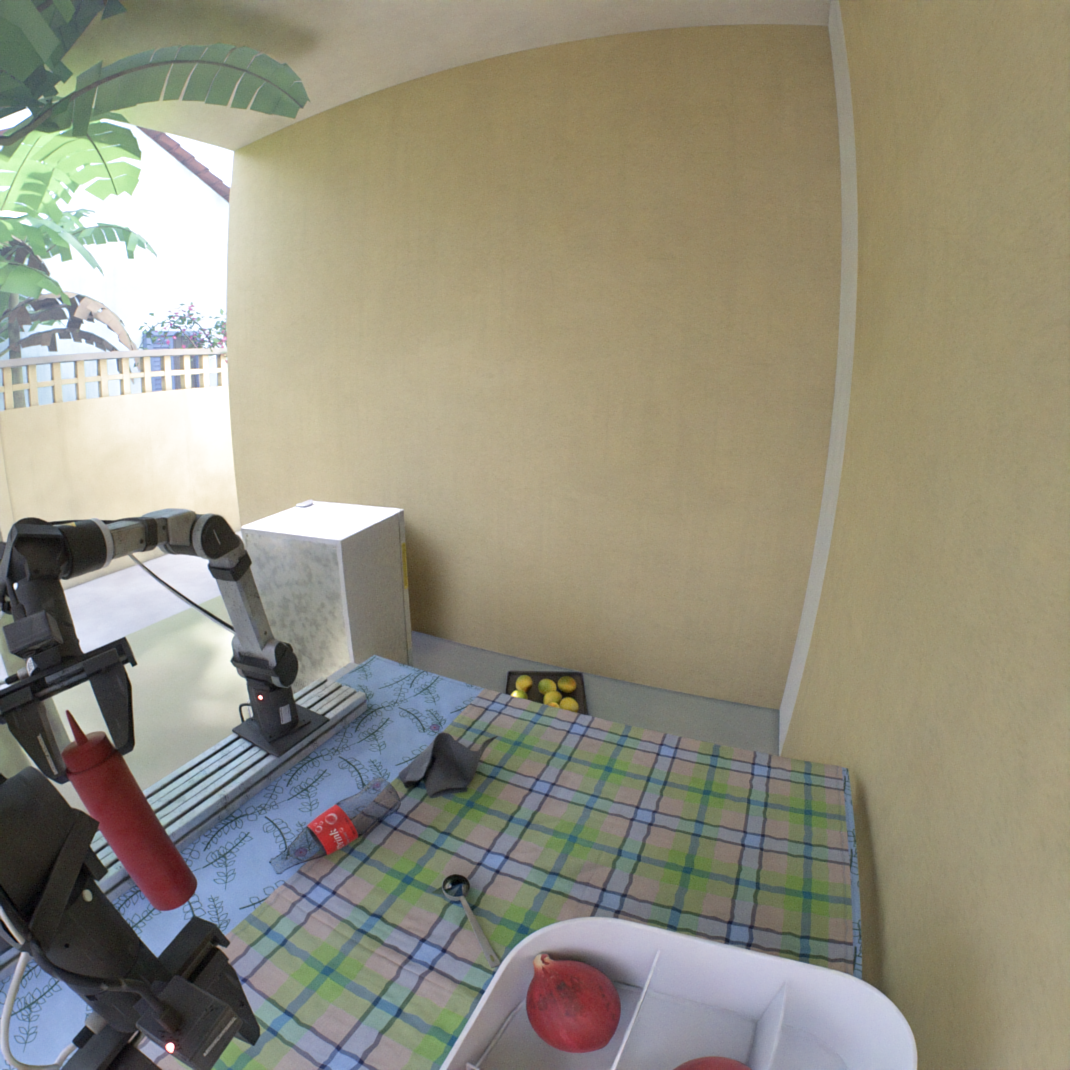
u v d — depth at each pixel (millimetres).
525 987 334
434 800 769
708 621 2261
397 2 1466
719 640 2262
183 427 4010
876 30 789
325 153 2402
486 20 1639
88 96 1187
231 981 250
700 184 1808
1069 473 335
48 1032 271
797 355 1851
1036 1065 148
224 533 647
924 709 612
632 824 729
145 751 1724
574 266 2095
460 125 2096
